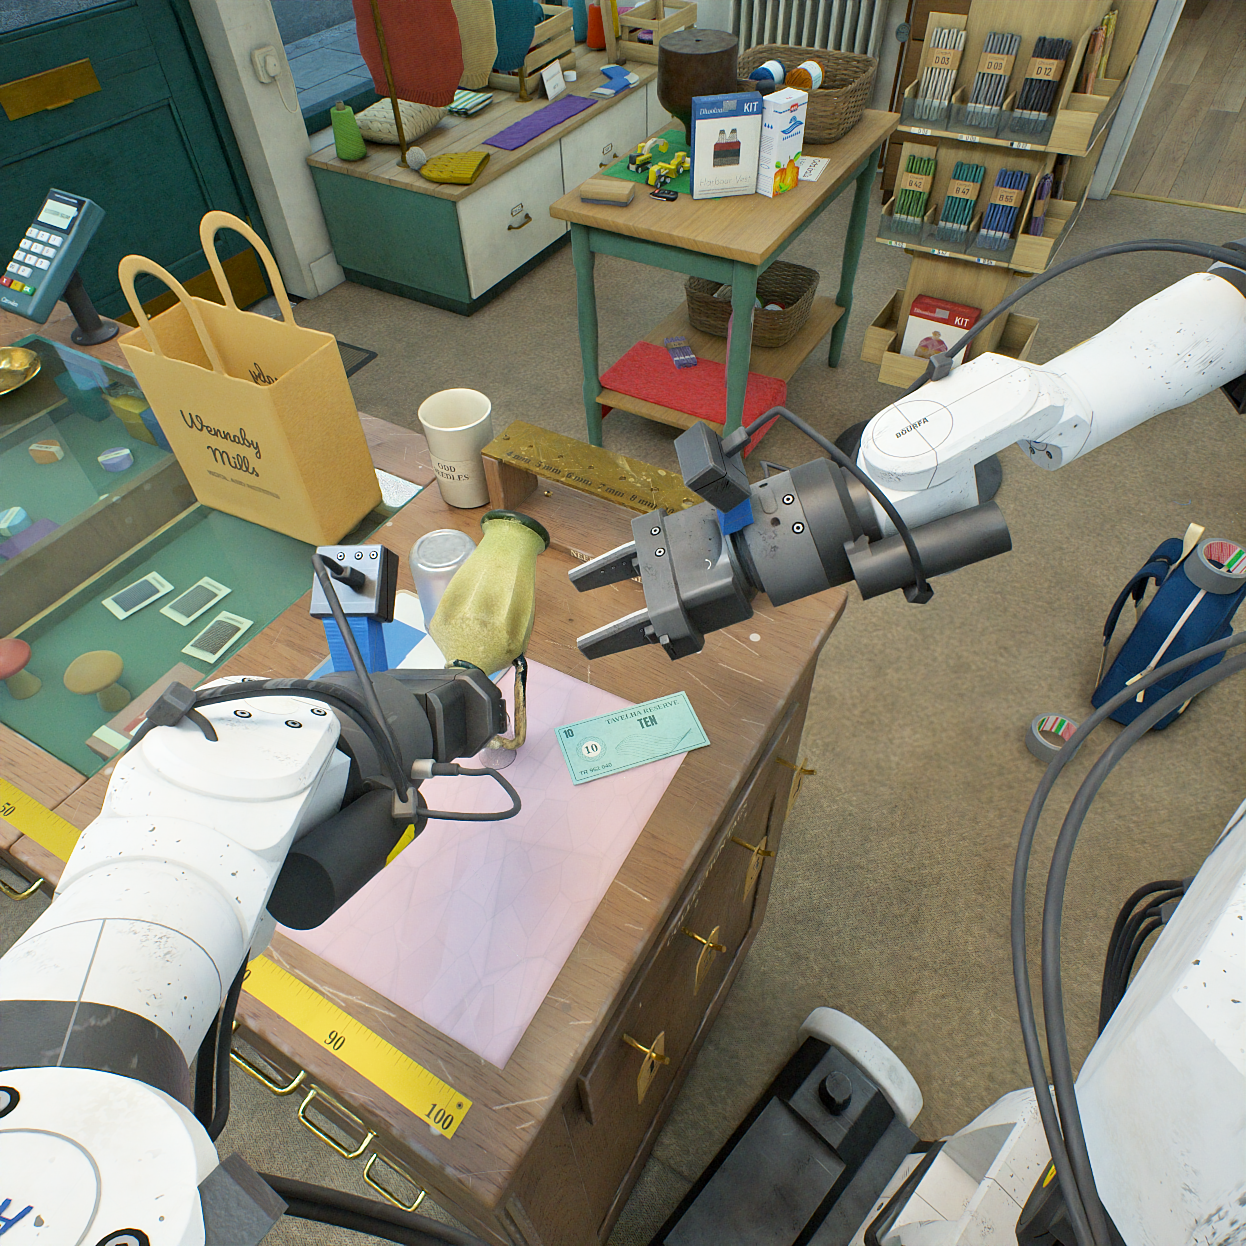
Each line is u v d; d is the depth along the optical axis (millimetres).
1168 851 1740
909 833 1780
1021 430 542
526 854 766
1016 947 285
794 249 3515
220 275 959
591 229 2138
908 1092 1313
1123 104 3459
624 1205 1294
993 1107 708
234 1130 1464
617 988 690
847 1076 1289
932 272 2081
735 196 2101
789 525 579
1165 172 3845
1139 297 3160
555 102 3402
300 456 946
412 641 934
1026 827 309
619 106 3505
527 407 2841
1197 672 1812
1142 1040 275
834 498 573
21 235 2593
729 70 2145
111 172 2741
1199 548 1705
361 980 698
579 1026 670
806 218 2069
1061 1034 268
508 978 695
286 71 2953
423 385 2945
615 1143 1065
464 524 1064
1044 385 544
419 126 3144
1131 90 3421
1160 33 3279
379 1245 1353
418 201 2981
